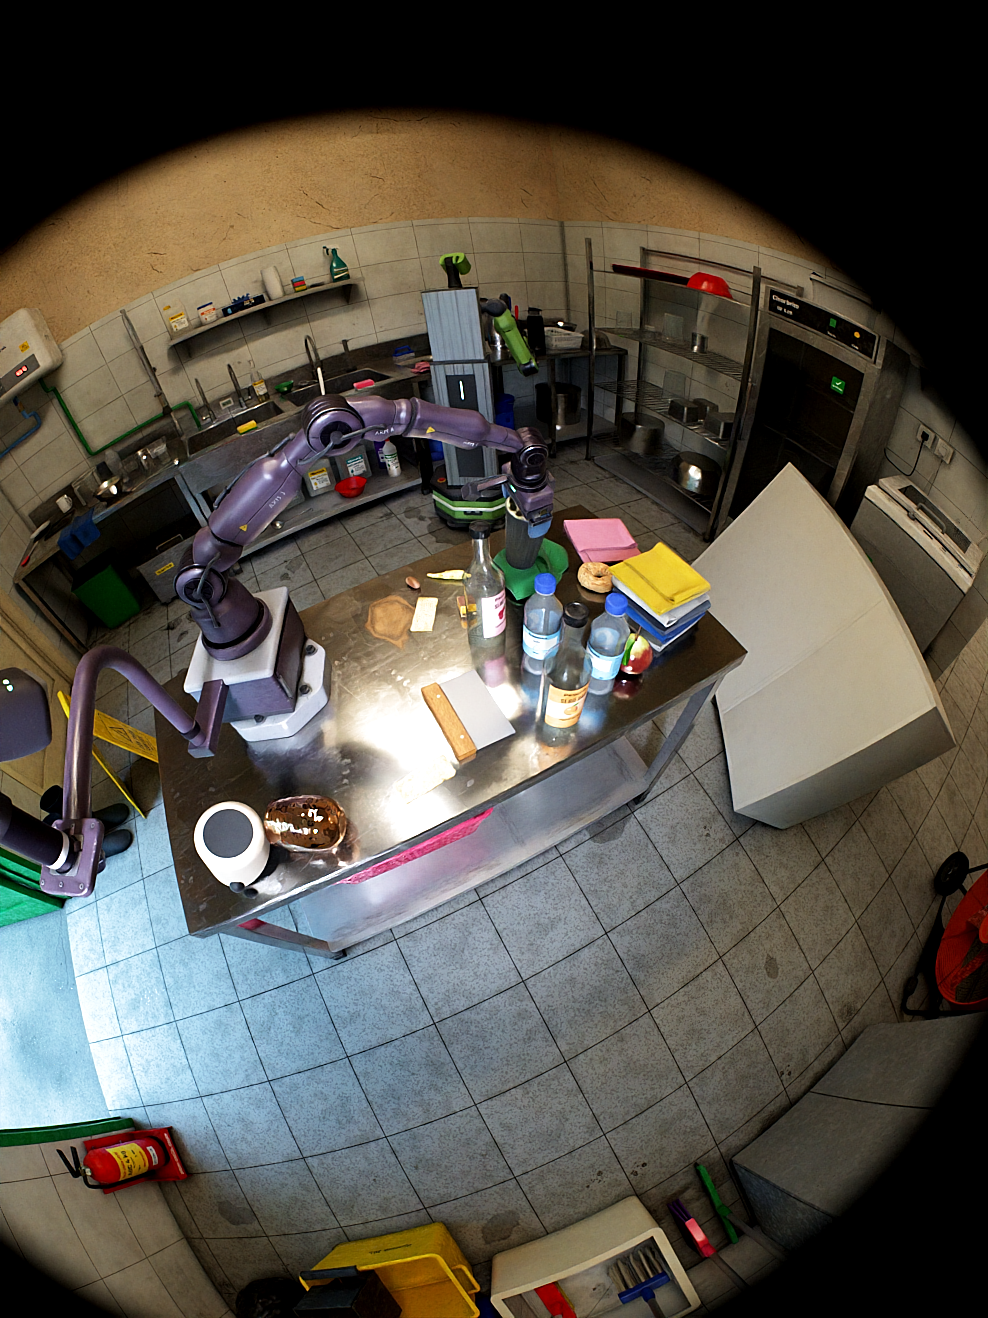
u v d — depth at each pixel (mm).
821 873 1152
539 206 1400
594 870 1369
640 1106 956
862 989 887
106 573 2200
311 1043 1233
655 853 1351
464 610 893
